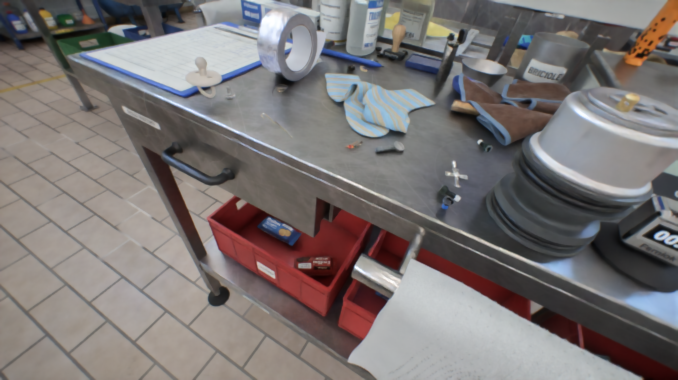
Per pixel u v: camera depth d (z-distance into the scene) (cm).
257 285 80.1
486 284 78.0
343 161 30.0
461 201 27.2
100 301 100.4
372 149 32.3
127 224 125.5
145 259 114.0
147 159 56.0
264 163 33.1
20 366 84.4
